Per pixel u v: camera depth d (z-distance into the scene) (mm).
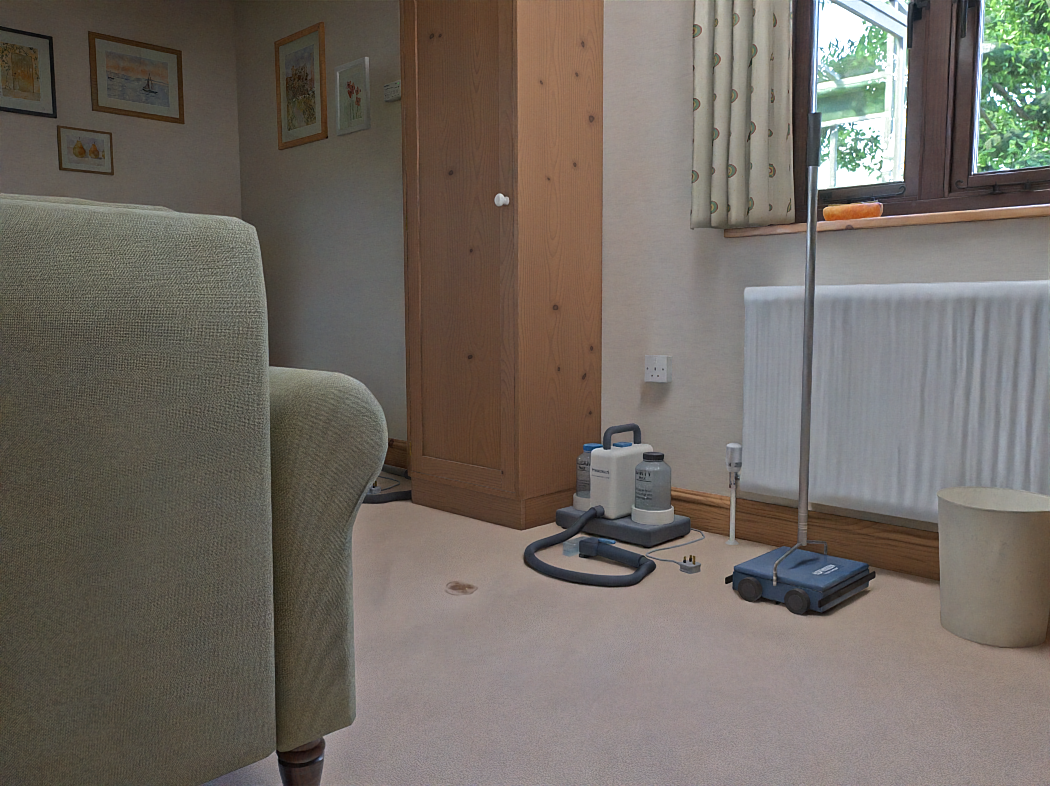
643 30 2710
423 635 1832
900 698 1529
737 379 2568
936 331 2050
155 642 964
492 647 1766
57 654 890
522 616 1942
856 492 2221
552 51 2628
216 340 980
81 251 880
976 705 1501
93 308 883
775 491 2380
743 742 1377
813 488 2300
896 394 2134
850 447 2221
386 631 1855
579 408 2835
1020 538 1713
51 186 3955
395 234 3685
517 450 2652
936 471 2080
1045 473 1915
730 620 1912
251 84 4443
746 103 2349
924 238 2162
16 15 3807
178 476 964
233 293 992
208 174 4477
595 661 1694
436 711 1487
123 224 917
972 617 1779
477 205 2708
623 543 2538
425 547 2504
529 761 1322
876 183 2409
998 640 1756
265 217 4445
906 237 2192
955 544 1794
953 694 1544
